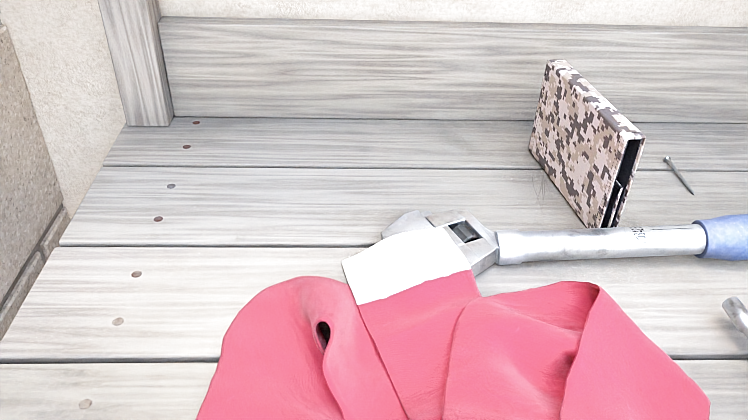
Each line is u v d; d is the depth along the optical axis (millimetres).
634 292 418
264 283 414
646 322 397
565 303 403
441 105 585
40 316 385
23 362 363
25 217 595
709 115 601
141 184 498
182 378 352
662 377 350
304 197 491
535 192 506
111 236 446
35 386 344
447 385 334
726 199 507
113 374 352
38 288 403
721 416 343
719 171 546
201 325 383
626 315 374
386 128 580
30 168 604
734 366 371
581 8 571
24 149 593
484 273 428
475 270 416
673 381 348
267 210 476
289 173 517
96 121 624
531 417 317
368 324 382
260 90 569
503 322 365
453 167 534
